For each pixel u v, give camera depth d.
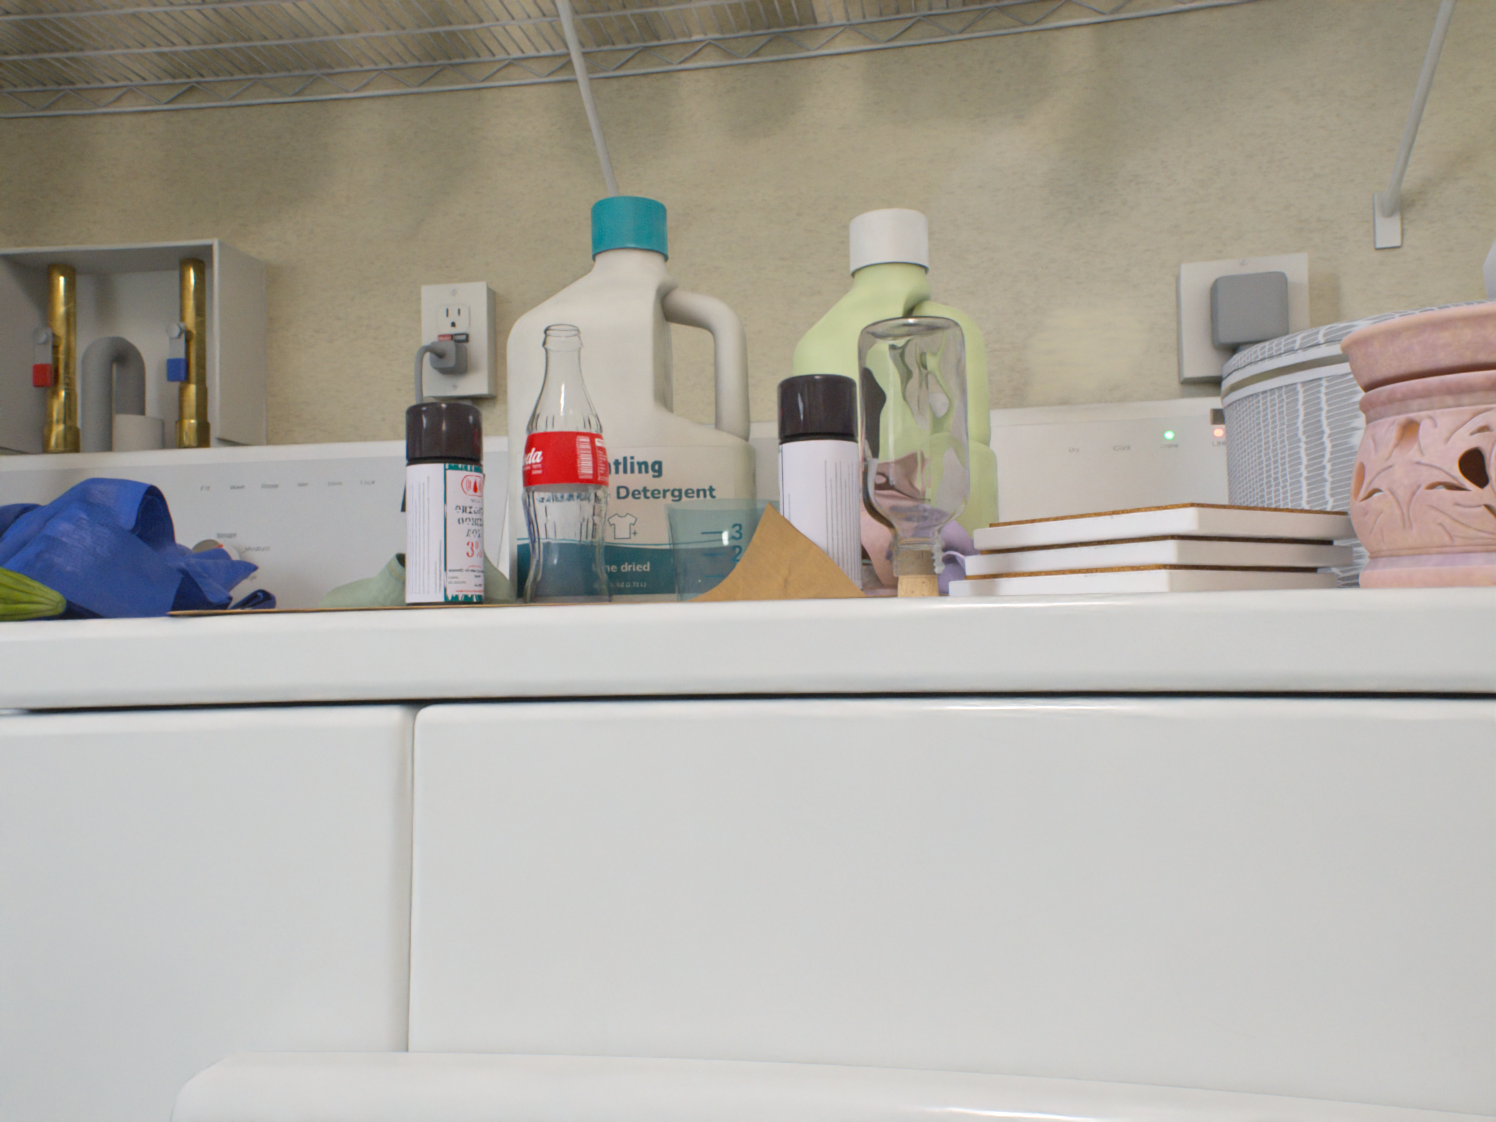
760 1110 0.362
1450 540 0.416
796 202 1.289
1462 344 0.416
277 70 1.401
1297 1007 0.373
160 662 0.444
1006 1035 0.386
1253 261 1.164
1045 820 0.389
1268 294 1.128
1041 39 1.257
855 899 0.397
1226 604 0.385
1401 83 1.197
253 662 0.439
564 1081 0.377
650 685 0.415
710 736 0.409
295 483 1.139
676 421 0.842
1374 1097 0.369
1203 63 1.228
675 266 1.306
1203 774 0.382
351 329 1.365
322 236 1.378
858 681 0.403
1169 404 1.014
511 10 1.358
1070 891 0.386
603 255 0.882
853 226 0.869
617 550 0.834
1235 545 0.449
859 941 0.396
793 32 1.302
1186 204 1.221
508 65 1.355
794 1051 0.397
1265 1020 0.375
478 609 0.431
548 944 0.413
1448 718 0.372
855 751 0.400
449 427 0.723
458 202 1.354
